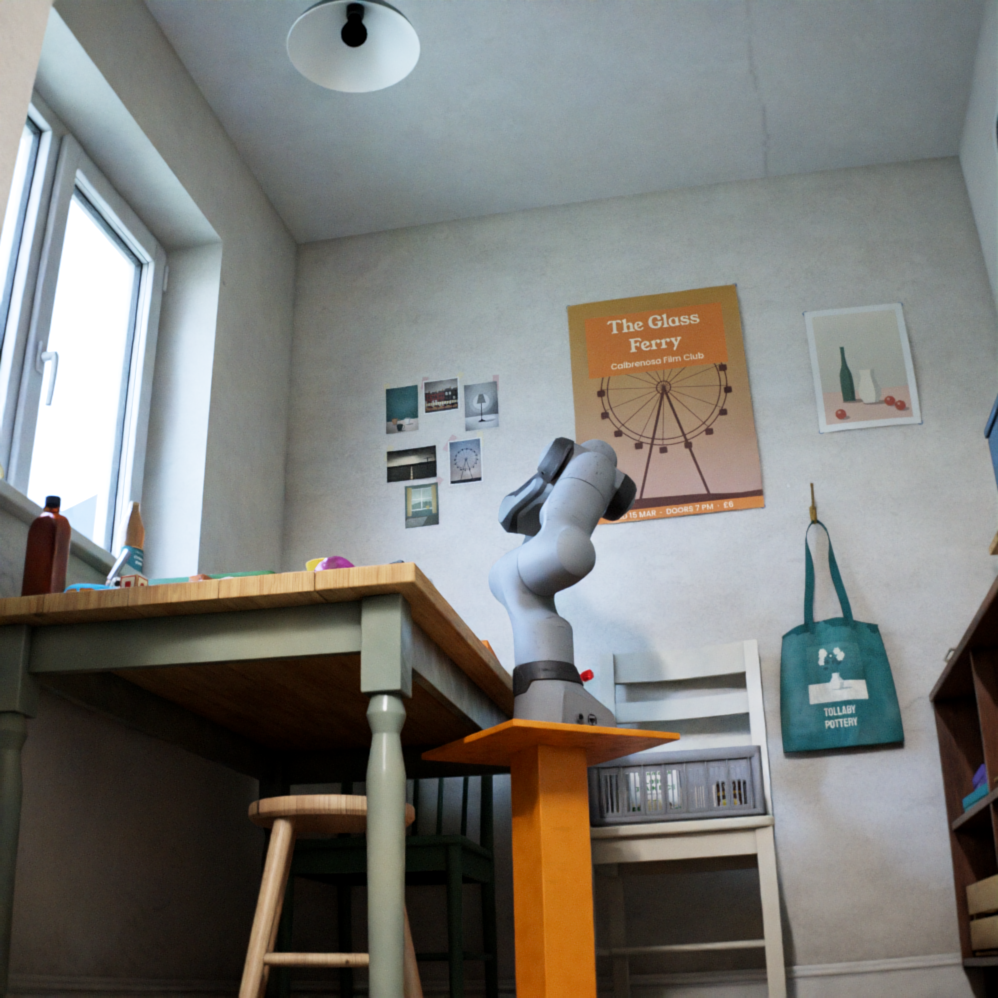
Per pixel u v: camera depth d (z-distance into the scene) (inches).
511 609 88.39
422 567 133.41
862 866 111.70
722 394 132.92
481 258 146.71
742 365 133.59
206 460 119.62
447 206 147.22
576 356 138.59
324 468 140.74
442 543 133.94
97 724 93.20
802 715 116.64
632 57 123.07
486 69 124.57
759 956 110.76
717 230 140.94
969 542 120.84
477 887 119.19
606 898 116.04
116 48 106.85
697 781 110.54
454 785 123.62
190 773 108.38
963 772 110.96
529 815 81.82
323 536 137.51
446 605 76.63
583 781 83.12
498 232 147.58
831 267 135.88
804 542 124.87
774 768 117.10
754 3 115.56
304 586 70.99
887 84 126.42
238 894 115.16
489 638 128.69
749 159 139.12
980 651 95.58
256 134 133.32
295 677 90.20
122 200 120.54
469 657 85.51
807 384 131.28
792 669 118.60
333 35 106.90
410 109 130.28
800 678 117.96
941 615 118.81
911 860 110.82
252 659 72.93
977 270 131.71
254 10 115.38
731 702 117.16
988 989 100.88
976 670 95.10
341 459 140.67
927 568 120.89
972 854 107.97
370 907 65.33
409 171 140.57
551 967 76.92
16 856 72.15
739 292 137.28
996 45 112.94
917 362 129.33
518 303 143.18
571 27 118.89
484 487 135.32
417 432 139.76
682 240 141.47
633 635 125.33
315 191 143.64
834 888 111.54
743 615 123.50
